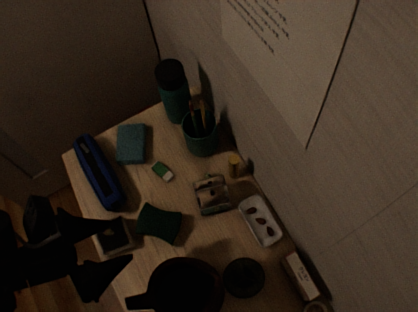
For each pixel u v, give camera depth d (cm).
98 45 101.9
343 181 37.4
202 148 75.4
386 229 32.2
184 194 76.6
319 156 40.6
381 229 33.3
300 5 27.8
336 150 35.8
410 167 24.5
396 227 30.2
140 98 135.7
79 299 139.1
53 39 90.2
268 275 68.6
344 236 43.9
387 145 26.4
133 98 133.4
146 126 83.8
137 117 84.9
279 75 39.6
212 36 56.1
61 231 49.0
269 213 72.1
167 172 77.6
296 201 57.1
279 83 40.8
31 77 96.9
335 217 44.2
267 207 72.4
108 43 103.5
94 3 87.7
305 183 49.3
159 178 78.4
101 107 127.8
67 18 86.9
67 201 157.6
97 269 42.0
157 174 78.8
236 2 39.7
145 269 70.7
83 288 40.3
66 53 97.4
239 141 74.5
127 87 126.2
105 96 123.9
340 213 42.0
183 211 75.1
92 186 73.4
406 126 22.9
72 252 46.1
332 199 42.6
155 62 122.5
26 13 77.5
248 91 53.5
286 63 36.4
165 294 65.0
